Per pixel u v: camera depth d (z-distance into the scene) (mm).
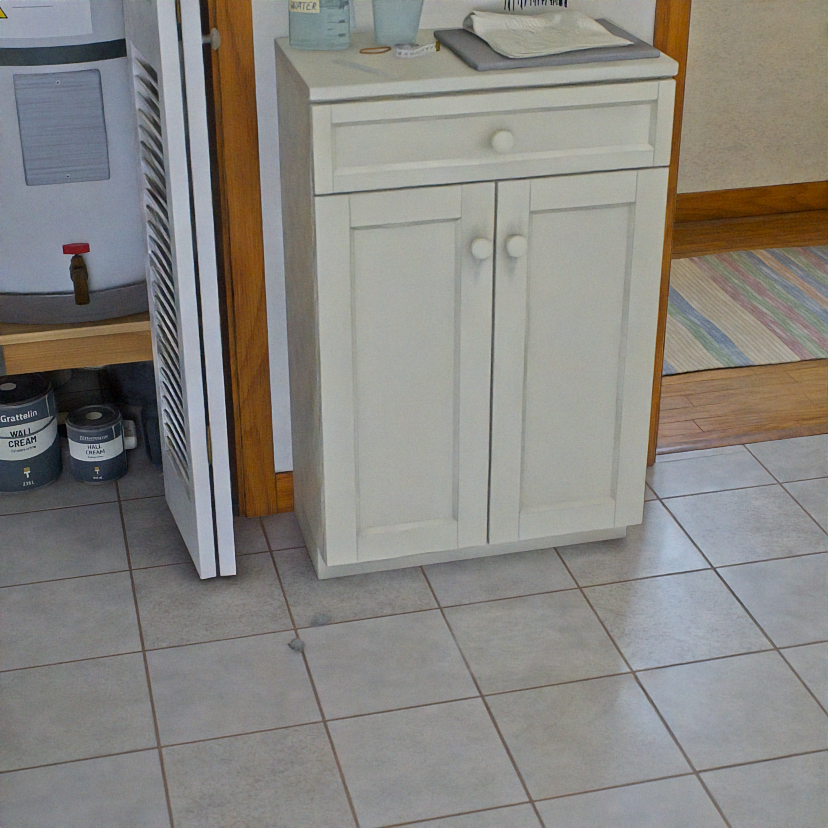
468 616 2618
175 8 2253
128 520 2902
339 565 2716
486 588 2693
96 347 2889
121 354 2907
